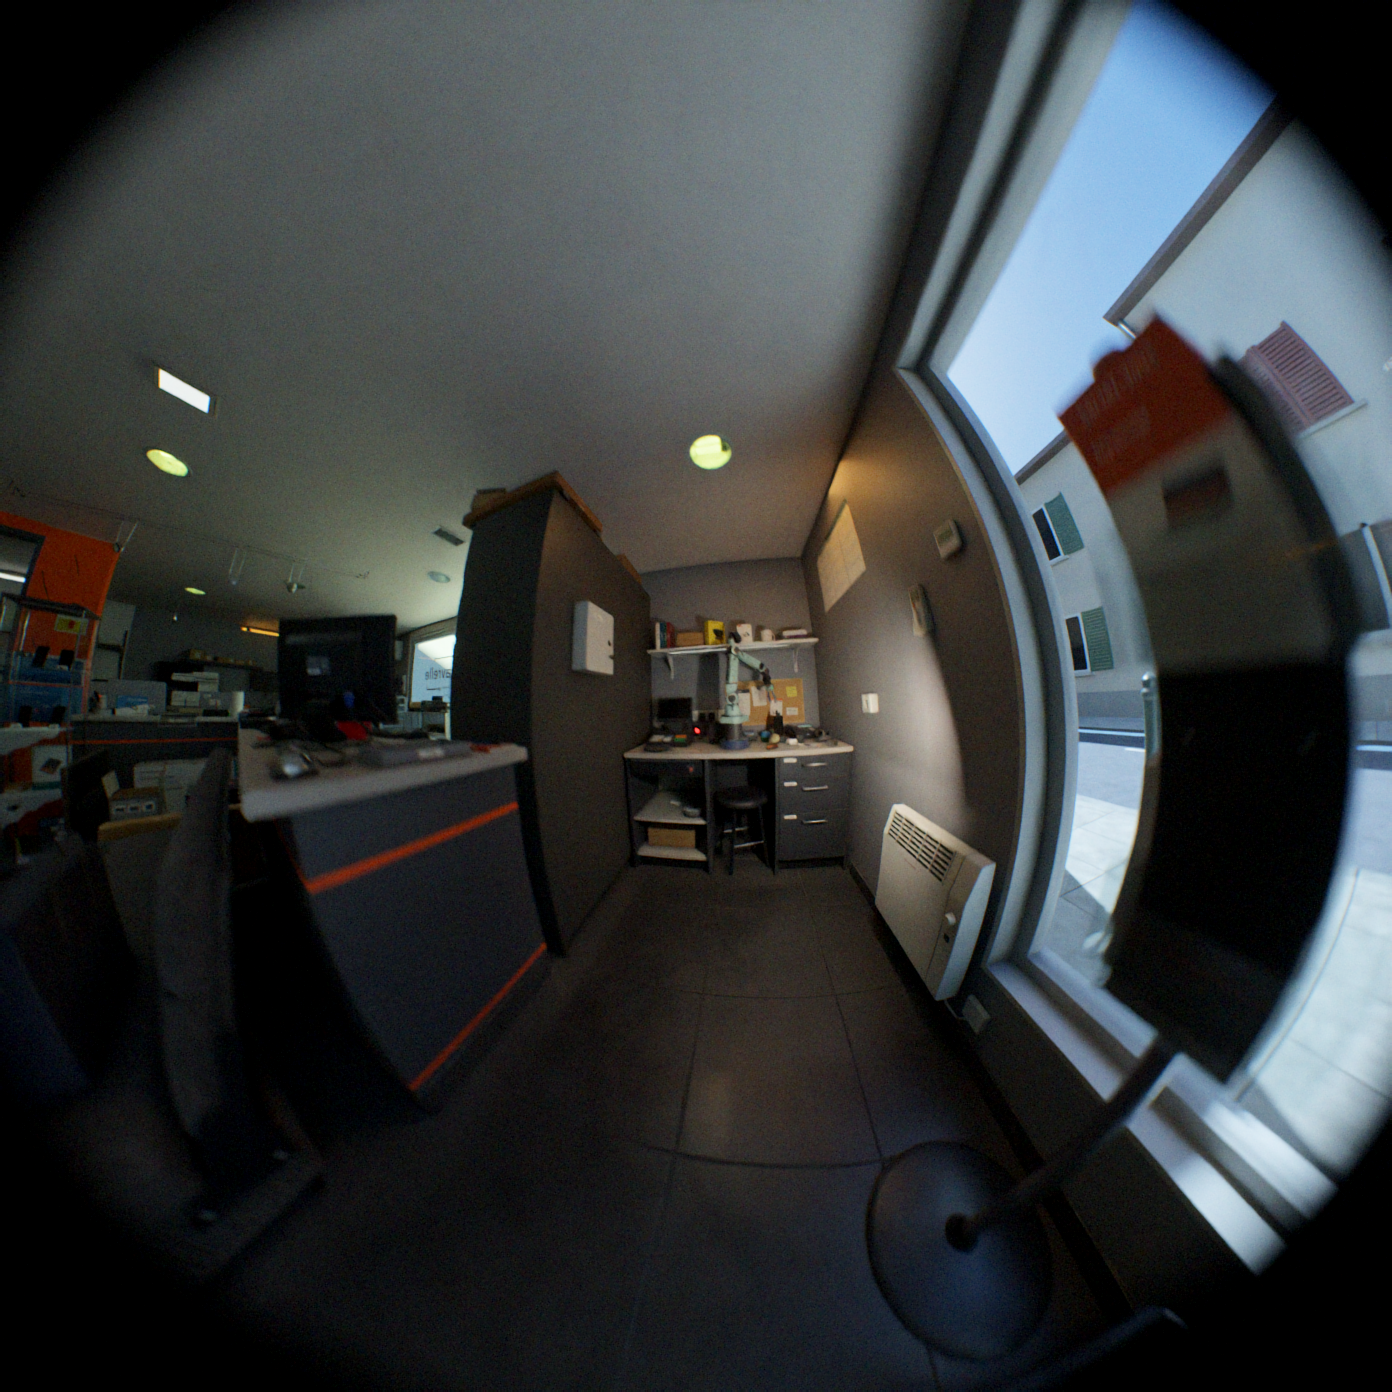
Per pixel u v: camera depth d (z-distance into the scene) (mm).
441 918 358
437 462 775
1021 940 241
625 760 1478
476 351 417
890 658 875
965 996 270
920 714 699
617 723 1420
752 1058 343
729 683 1508
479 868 503
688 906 1033
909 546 667
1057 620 289
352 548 1056
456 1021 263
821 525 1414
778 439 929
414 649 2891
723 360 593
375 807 305
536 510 883
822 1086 238
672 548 1867
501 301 305
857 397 666
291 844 175
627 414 795
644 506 1385
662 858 1401
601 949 749
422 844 379
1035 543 307
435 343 339
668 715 1830
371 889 248
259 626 1399
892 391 497
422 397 482
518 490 904
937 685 615
